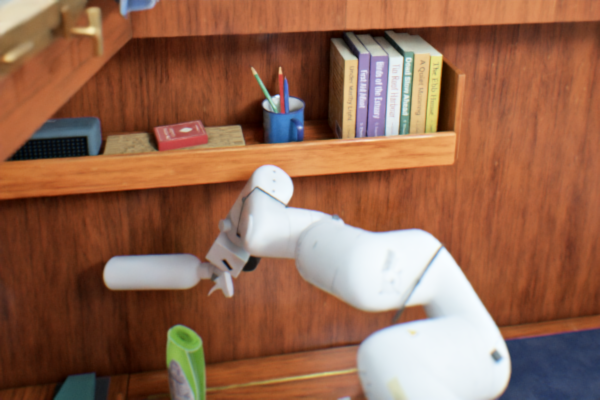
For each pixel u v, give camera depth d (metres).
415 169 1.352
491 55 1.309
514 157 1.388
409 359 0.579
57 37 0.607
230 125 1.244
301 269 0.786
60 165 1.013
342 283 0.695
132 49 1.174
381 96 1.124
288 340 1.417
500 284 1.479
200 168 1.057
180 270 1.101
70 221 1.247
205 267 1.099
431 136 1.119
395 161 1.119
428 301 0.719
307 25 0.902
